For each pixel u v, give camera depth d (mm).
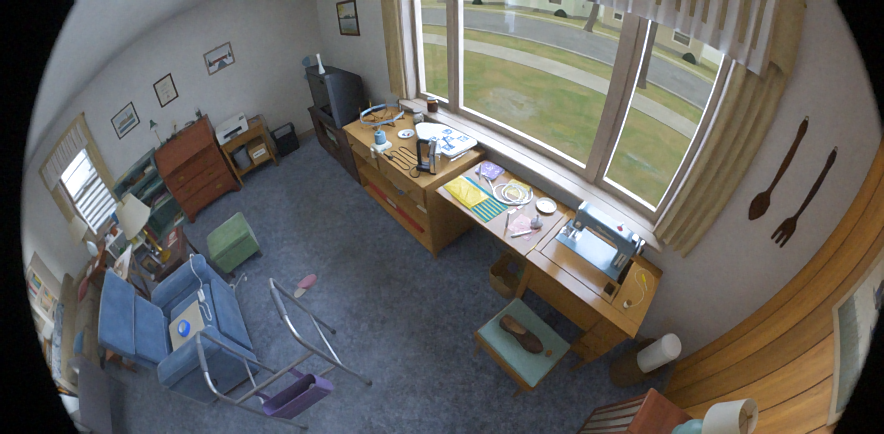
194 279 1298
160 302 1077
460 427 1267
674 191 1049
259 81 2596
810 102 265
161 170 1799
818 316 246
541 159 1575
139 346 671
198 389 939
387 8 1650
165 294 1111
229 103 2430
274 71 2676
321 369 1478
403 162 1663
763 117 476
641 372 1100
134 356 607
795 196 453
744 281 777
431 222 1763
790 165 443
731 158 662
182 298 1247
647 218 1235
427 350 1618
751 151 567
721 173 728
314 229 2329
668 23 577
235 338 1255
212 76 2065
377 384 1444
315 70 2166
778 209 546
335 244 2212
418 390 1431
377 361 1553
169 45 1384
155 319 955
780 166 486
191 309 1189
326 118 2498
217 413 1067
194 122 2085
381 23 1881
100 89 778
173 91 1725
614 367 1378
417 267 2064
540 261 1184
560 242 1261
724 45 453
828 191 282
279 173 2962
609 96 1092
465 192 1484
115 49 638
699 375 929
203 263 1358
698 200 850
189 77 1822
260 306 1755
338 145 2554
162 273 1240
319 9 2526
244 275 1942
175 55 1521
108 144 1166
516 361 1128
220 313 1249
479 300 1869
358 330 1698
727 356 778
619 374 1295
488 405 1361
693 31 522
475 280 1982
